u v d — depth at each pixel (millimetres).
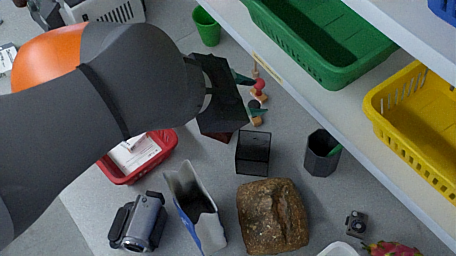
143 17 1366
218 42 1334
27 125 388
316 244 1024
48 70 468
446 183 607
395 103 756
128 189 1112
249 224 985
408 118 736
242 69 1288
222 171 1125
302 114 1202
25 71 477
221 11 882
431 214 658
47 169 397
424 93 760
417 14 505
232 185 1105
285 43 787
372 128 733
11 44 1340
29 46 486
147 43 466
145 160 1146
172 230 1054
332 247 945
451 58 472
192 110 579
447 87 748
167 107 479
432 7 495
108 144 433
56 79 412
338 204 1070
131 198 1100
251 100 1148
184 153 1157
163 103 471
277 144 1158
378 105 703
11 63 1303
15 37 1383
